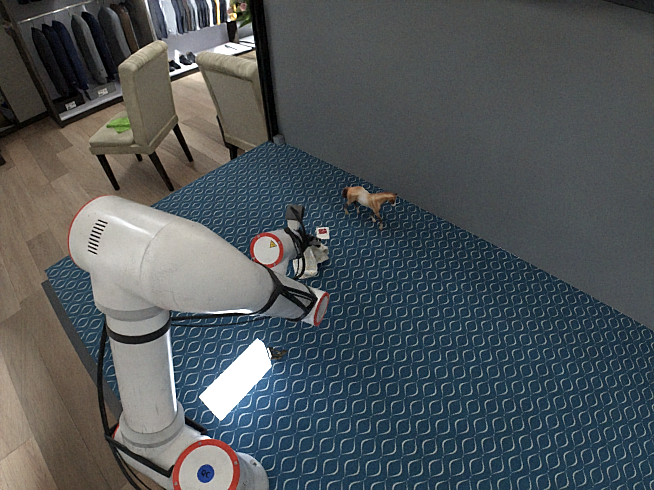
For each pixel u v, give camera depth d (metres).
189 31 4.545
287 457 0.724
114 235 0.391
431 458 0.715
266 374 0.863
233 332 0.949
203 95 3.849
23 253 2.126
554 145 0.854
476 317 0.970
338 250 1.163
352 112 1.274
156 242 0.377
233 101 2.010
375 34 1.025
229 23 4.854
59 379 1.520
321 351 0.908
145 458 0.533
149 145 2.258
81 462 1.262
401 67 1.034
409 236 1.205
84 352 0.898
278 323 0.969
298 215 0.893
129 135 2.265
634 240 0.825
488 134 0.968
